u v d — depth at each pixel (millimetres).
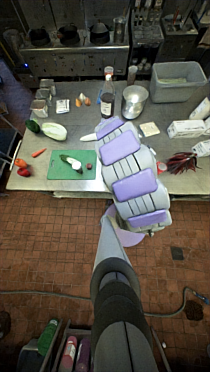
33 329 1196
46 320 1217
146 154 131
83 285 1309
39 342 1058
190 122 811
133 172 140
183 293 1246
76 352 1025
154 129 875
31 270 1376
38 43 1668
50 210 1616
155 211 152
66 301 1265
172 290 1267
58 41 1725
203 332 1146
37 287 1317
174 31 1540
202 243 1414
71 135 920
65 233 1506
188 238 1438
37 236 1505
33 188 774
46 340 1114
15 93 2529
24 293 1302
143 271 1336
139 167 137
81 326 1191
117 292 61
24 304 1268
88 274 1344
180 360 1087
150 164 131
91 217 1565
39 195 1698
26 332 1190
